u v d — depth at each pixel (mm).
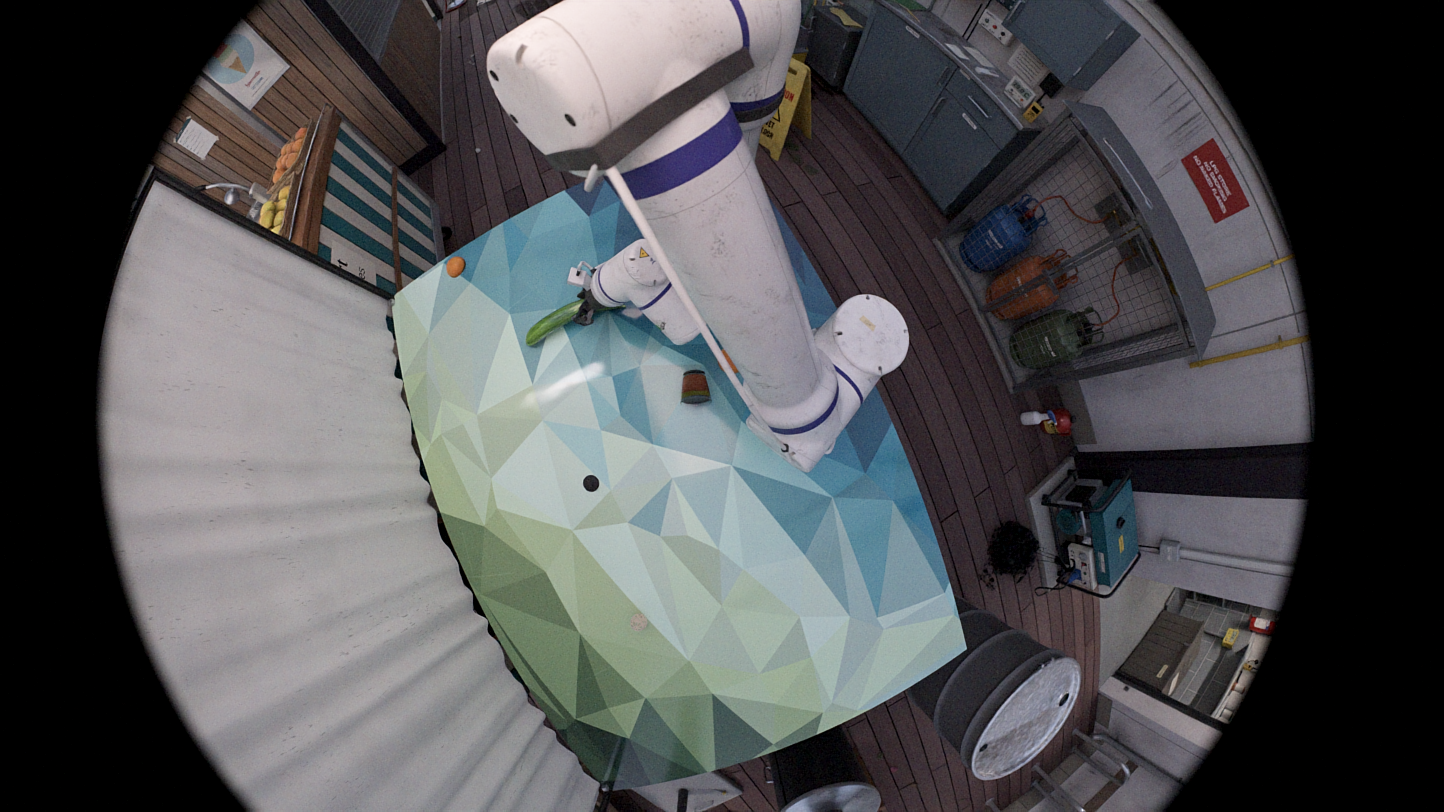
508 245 945
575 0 114
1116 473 1304
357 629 450
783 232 938
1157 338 901
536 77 127
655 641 836
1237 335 431
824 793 891
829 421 564
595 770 785
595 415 893
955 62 1003
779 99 273
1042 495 1601
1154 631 1392
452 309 928
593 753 793
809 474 875
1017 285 1430
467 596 821
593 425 891
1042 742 727
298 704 231
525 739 674
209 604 165
